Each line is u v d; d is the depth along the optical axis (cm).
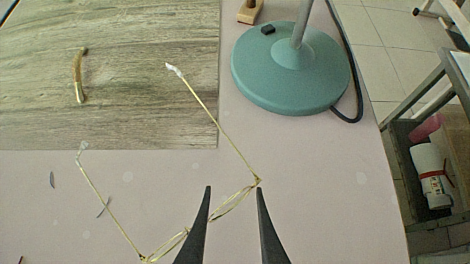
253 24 36.4
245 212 24.2
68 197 25.0
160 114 29.5
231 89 31.1
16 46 37.0
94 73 32.9
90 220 23.9
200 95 30.6
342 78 29.5
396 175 115.0
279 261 12.8
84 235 23.2
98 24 37.9
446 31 155.6
